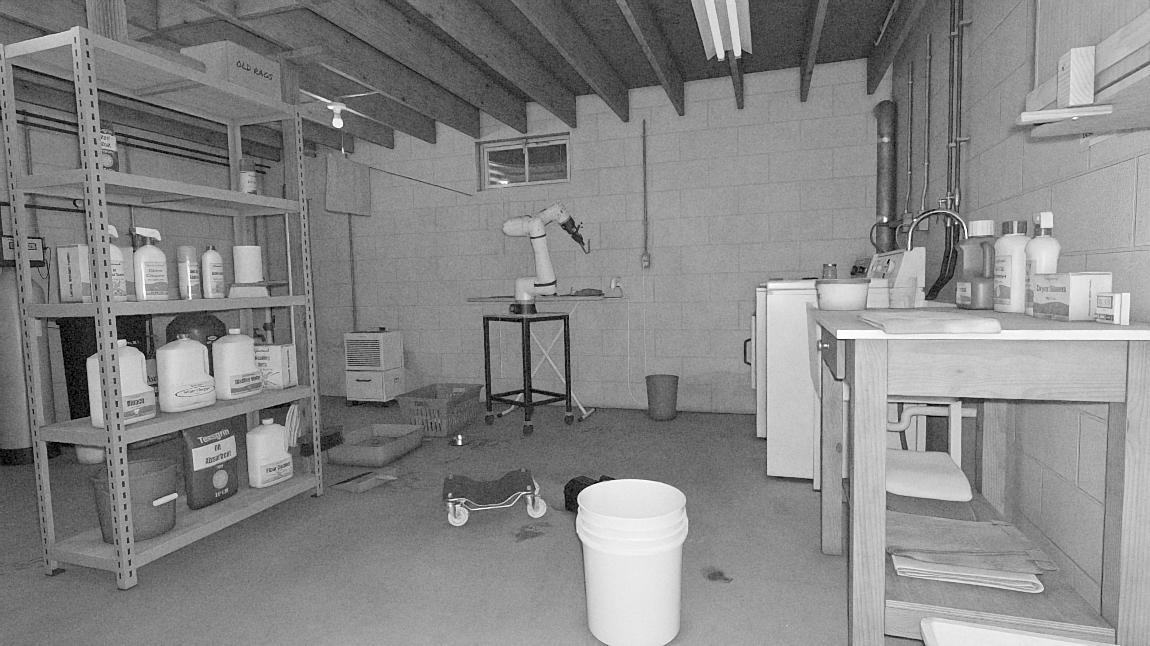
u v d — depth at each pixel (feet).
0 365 11.014
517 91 14.006
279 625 5.580
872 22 10.692
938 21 8.983
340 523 7.968
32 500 9.182
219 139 15.516
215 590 6.265
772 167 13.179
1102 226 4.592
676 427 12.688
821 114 12.785
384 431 12.023
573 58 10.090
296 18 9.373
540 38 11.013
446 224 15.872
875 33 11.183
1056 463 5.336
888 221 10.903
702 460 10.327
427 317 16.277
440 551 7.049
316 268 17.338
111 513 6.273
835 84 12.654
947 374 3.985
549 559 6.772
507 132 15.116
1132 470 3.687
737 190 13.451
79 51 5.902
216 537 7.618
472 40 9.412
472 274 15.740
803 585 6.056
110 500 6.263
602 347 14.750
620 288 13.286
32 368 6.501
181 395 7.249
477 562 6.744
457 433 12.662
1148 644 3.730
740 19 8.275
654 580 4.995
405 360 16.605
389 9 9.513
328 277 17.227
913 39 10.525
